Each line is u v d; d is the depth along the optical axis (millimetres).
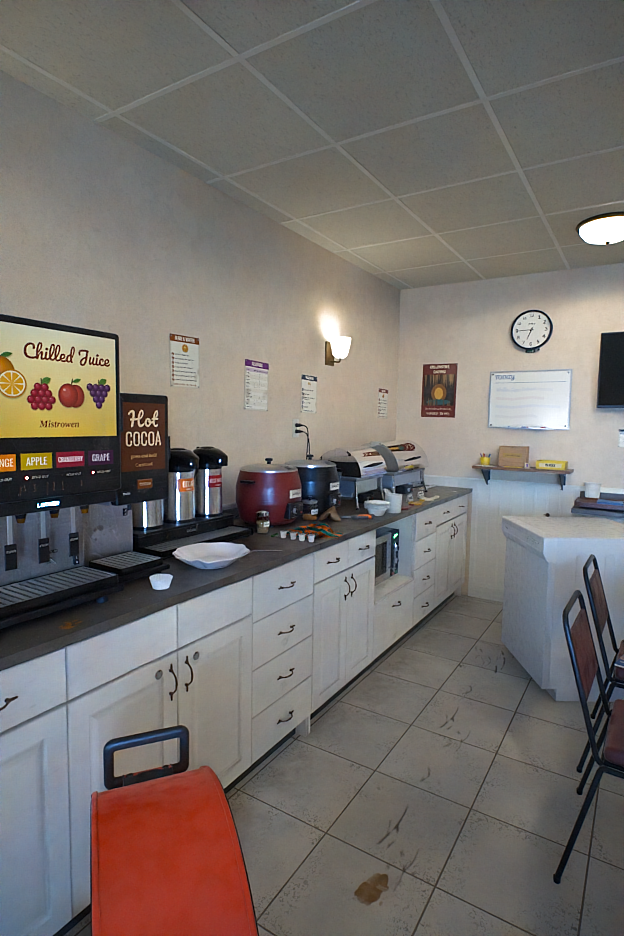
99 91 1872
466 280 4281
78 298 2052
